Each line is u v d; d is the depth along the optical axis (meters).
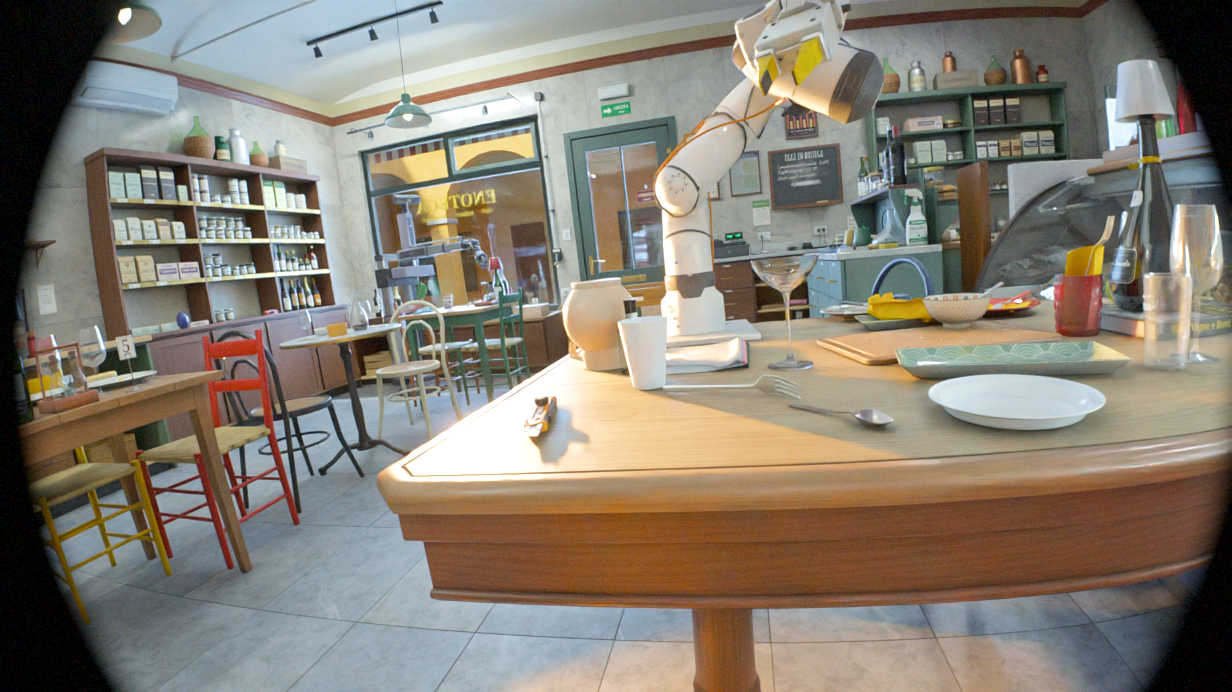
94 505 1.832
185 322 3.633
